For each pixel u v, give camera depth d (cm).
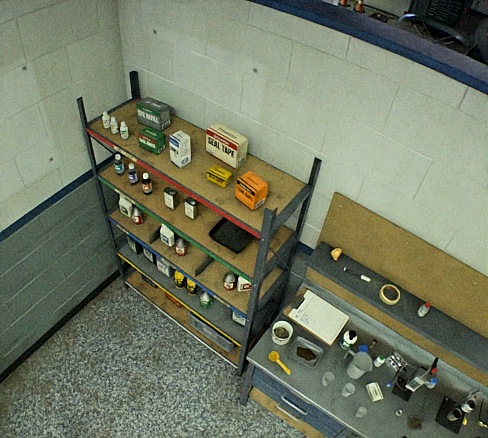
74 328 285.5
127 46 203.6
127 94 229.6
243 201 168.6
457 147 129.4
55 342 275.8
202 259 233.9
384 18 761.9
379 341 204.5
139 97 220.6
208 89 187.1
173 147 175.7
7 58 154.3
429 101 126.4
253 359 192.9
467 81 113.2
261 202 168.6
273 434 248.2
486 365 155.6
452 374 193.0
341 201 174.0
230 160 182.6
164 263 257.2
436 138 132.6
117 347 279.7
